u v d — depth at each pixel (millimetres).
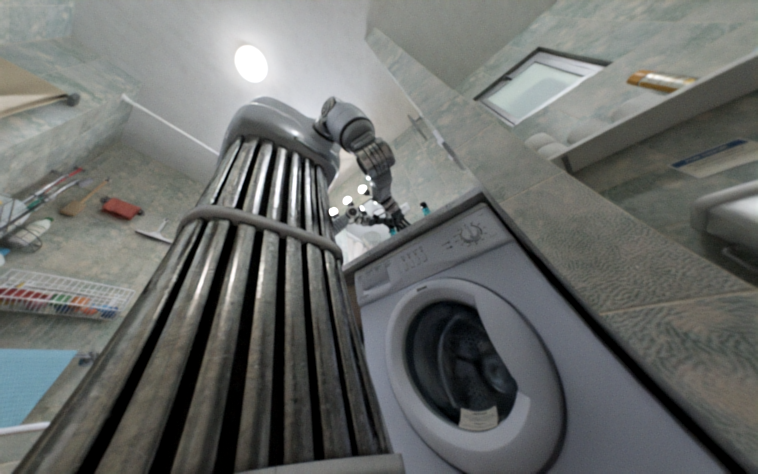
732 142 882
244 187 525
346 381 353
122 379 253
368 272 983
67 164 1648
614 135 991
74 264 1552
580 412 471
